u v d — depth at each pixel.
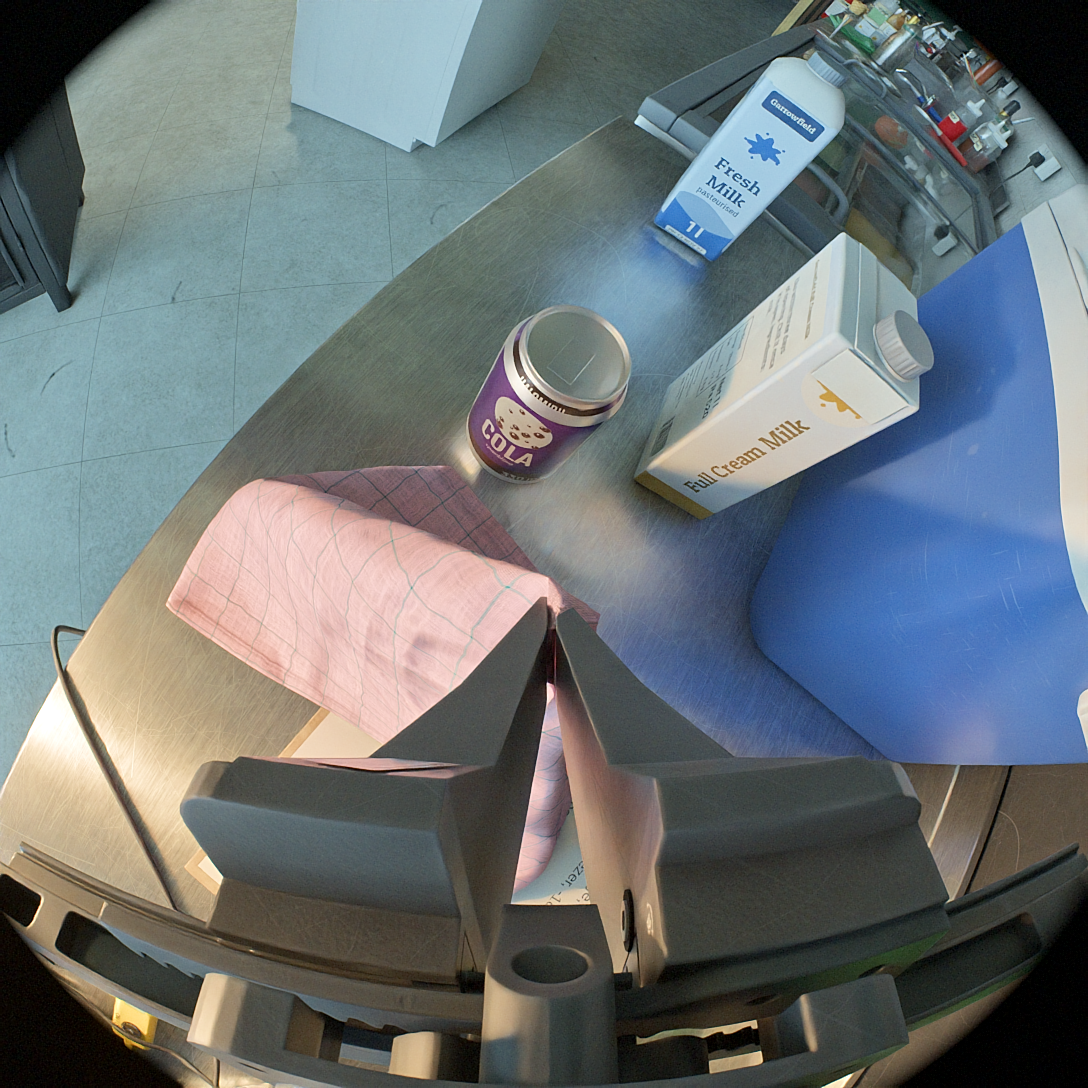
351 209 1.406
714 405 0.320
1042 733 0.251
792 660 0.382
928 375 0.346
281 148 1.387
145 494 1.080
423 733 0.076
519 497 0.374
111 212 1.166
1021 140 1.008
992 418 0.252
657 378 0.432
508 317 0.404
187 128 1.301
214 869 0.255
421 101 1.322
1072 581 0.170
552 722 0.165
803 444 0.290
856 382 0.234
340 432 0.347
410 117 1.389
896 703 0.340
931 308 0.391
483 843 0.066
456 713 0.081
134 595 0.282
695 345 0.454
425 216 1.473
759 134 0.347
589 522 0.385
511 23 1.186
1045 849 0.310
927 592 0.253
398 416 0.361
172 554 0.296
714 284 0.483
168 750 0.268
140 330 1.145
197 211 1.258
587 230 0.451
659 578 0.391
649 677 0.372
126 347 1.124
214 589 0.291
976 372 0.287
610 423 0.409
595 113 1.843
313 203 1.375
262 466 0.326
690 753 0.071
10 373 0.990
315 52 1.225
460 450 0.369
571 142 1.745
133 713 0.266
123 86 1.250
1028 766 0.392
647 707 0.082
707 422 0.317
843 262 0.240
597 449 0.400
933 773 0.442
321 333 1.298
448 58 1.158
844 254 0.242
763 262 0.518
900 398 0.227
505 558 0.359
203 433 1.154
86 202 1.141
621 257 0.455
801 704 0.406
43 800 0.226
